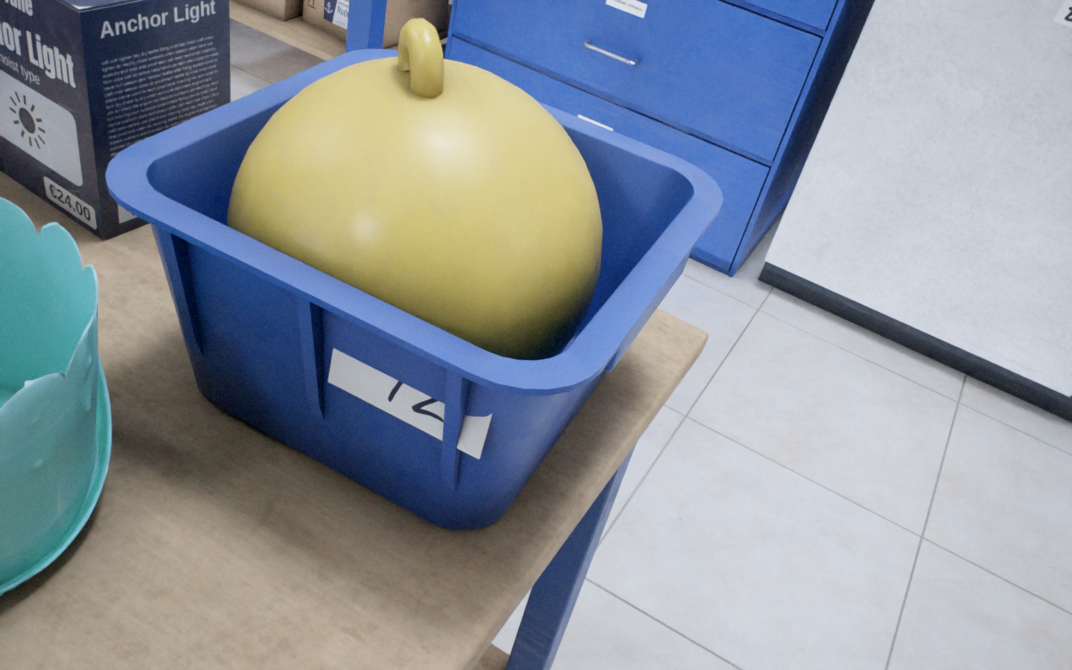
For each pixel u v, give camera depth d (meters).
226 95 0.693
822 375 1.888
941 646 1.401
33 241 0.478
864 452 1.724
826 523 1.559
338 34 2.231
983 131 1.694
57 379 0.393
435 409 0.449
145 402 0.552
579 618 1.314
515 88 0.514
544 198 0.472
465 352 0.409
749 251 2.174
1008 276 1.794
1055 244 1.725
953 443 1.797
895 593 1.466
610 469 0.588
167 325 0.609
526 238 0.462
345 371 0.464
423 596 0.484
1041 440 1.861
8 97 0.651
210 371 0.533
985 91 1.661
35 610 0.437
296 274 0.429
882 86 1.743
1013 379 1.947
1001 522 1.646
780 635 1.359
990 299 1.832
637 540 1.448
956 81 1.676
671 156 0.607
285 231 0.456
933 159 1.760
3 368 0.527
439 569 0.500
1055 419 1.928
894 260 1.891
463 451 0.453
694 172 0.595
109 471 0.508
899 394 1.889
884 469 1.697
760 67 1.854
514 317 0.470
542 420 0.458
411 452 0.484
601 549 1.419
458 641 0.468
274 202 0.462
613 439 0.607
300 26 2.251
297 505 0.515
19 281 0.494
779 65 1.834
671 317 0.730
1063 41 1.566
